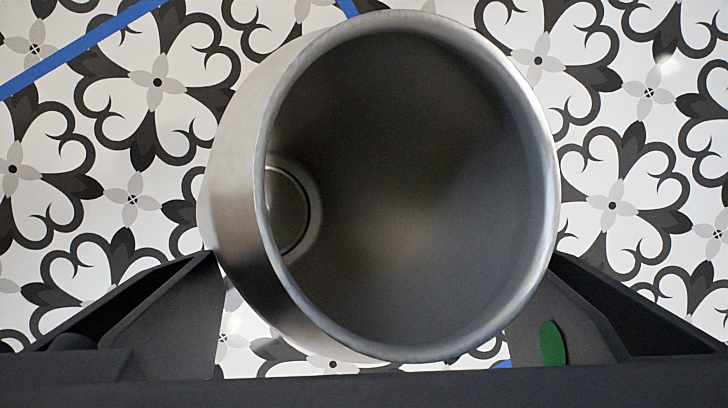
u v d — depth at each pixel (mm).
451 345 66
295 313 64
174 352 76
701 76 411
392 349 62
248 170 61
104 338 59
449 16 399
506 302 72
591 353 60
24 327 418
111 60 394
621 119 414
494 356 436
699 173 422
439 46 81
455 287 100
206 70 397
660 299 434
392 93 112
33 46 391
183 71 397
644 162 419
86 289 416
